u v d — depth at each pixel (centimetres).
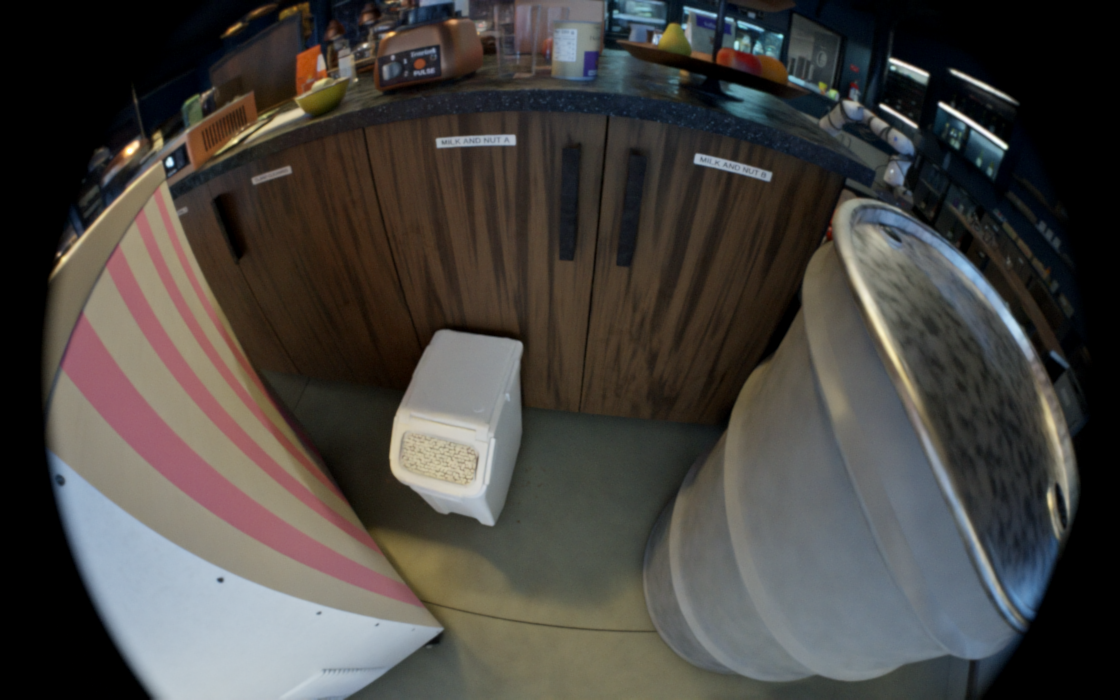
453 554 90.5
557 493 102.4
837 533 25.5
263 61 66.9
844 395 25.2
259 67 68.5
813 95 197.1
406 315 82.6
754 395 50.6
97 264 9.3
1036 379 23.2
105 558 5.8
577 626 80.7
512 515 98.1
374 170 54.3
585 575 89.0
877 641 20.5
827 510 27.0
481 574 87.9
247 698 23.4
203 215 56.9
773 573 35.1
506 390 74.2
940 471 14.2
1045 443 15.8
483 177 55.8
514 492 102.1
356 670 47.5
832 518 26.2
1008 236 129.1
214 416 32.3
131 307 16.3
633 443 112.3
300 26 60.1
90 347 8.3
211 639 16.1
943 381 21.2
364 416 113.7
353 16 304.6
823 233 56.2
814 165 44.8
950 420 18.7
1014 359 25.0
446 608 81.4
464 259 69.4
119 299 13.8
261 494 35.0
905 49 192.5
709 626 53.3
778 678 47.6
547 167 53.8
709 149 47.6
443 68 44.4
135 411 13.6
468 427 68.8
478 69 58.6
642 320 77.0
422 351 92.7
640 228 60.7
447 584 85.4
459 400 71.3
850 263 24.9
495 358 77.6
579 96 41.6
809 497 29.7
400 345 91.2
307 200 58.3
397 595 62.0
